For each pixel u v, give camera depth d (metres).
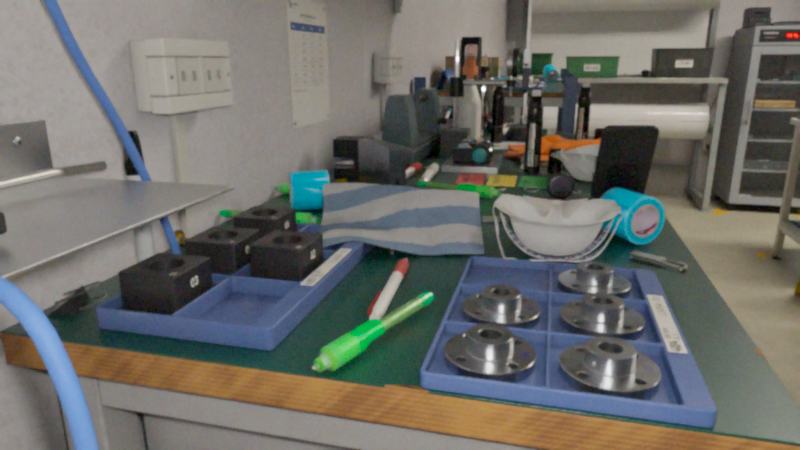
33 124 0.457
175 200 0.393
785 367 2.029
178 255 0.479
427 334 0.425
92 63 0.515
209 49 0.618
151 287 0.437
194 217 0.667
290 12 0.885
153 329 0.422
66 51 0.487
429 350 0.378
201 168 0.687
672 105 4.093
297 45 0.917
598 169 0.754
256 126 0.809
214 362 0.388
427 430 0.383
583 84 1.319
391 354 0.396
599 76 4.099
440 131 1.200
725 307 0.468
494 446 0.373
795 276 2.879
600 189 0.770
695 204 4.317
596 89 4.586
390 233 0.610
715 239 3.476
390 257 0.591
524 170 1.041
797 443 0.303
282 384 0.379
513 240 0.596
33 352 0.430
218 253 0.513
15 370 0.460
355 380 0.364
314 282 0.478
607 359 0.344
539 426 0.339
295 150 0.938
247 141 0.787
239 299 0.481
